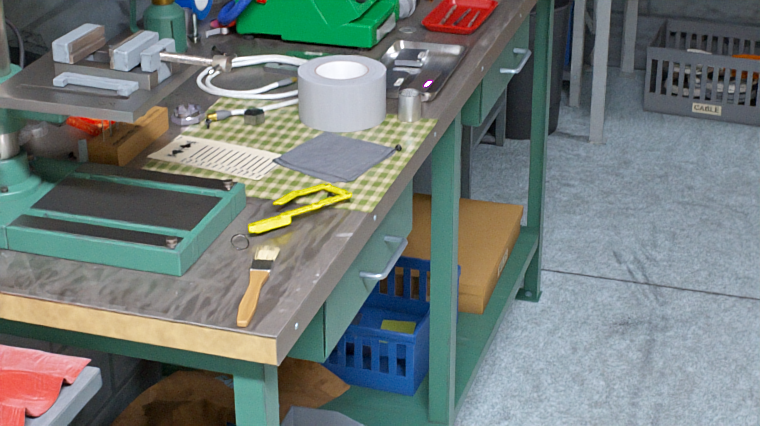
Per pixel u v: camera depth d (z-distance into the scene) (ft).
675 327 11.063
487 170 13.746
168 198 6.112
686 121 14.808
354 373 9.256
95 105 5.561
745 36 15.315
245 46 8.216
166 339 5.487
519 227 11.174
